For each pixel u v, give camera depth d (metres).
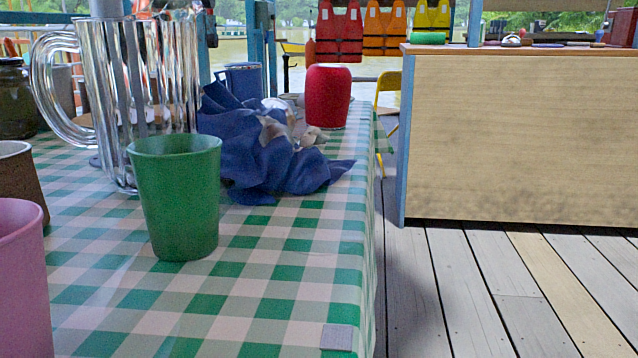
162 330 0.299
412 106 2.018
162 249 0.381
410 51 1.944
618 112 1.930
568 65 1.892
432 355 1.365
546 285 1.735
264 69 4.285
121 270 0.371
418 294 1.675
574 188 2.056
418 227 2.232
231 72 1.059
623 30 1.931
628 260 1.920
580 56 1.878
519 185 2.079
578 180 2.042
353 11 4.467
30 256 0.227
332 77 0.824
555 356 1.361
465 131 2.028
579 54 1.874
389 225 2.254
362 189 0.557
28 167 0.421
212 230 0.391
